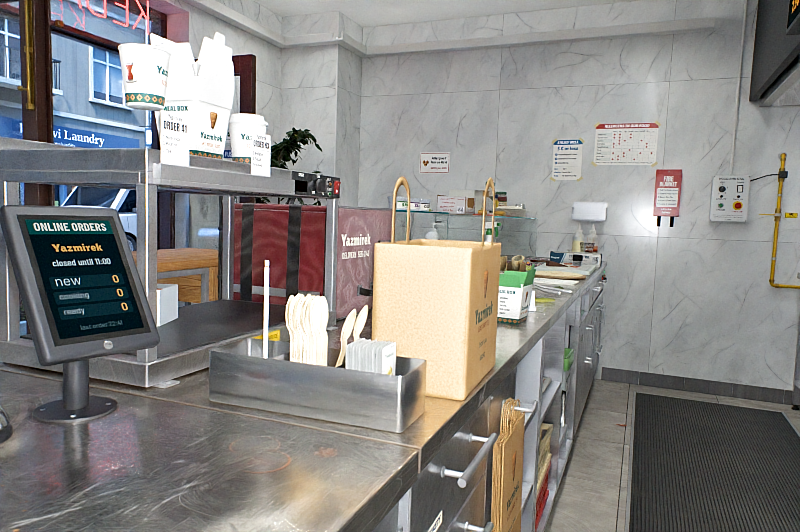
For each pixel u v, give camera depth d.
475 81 4.739
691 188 4.210
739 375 4.175
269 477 0.651
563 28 4.462
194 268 2.353
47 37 2.483
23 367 1.053
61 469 0.656
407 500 0.761
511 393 1.348
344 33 4.610
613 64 4.348
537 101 4.568
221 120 1.131
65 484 0.622
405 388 0.792
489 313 1.094
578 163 4.482
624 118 4.344
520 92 4.612
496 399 1.203
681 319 4.290
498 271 1.149
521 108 4.617
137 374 0.948
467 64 4.754
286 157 4.431
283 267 1.597
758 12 3.943
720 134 4.121
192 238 4.075
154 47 0.956
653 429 3.483
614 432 3.408
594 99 4.413
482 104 4.730
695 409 3.893
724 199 4.071
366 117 5.117
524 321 1.691
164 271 2.204
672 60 4.202
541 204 4.607
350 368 0.842
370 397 0.801
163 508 0.578
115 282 0.841
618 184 4.388
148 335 0.840
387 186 5.085
